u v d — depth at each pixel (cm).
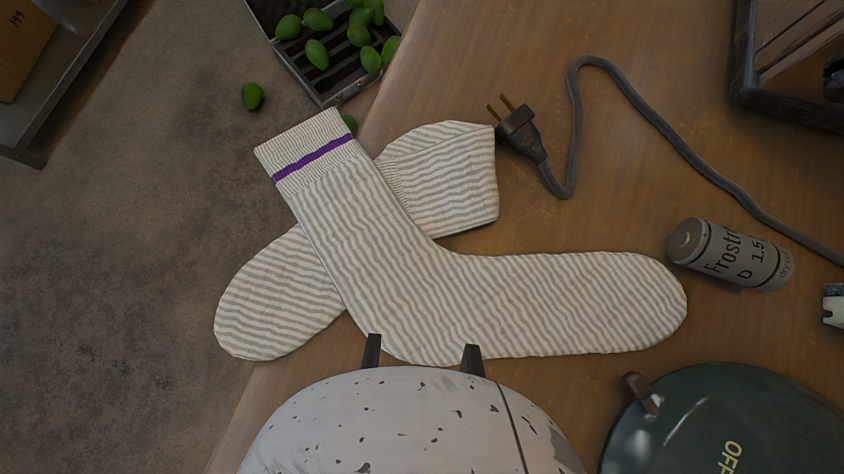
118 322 105.9
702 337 23.6
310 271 22.8
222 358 105.1
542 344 22.5
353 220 22.7
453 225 23.4
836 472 17.9
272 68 127.4
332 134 25.0
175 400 102.0
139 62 125.3
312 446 5.9
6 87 106.7
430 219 23.5
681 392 21.0
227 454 20.7
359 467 5.4
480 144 23.5
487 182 23.3
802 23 22.4
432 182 23.9
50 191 113.6
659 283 23.7
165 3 131.2
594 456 21.6
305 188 23.8
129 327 105.7
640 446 20.0
